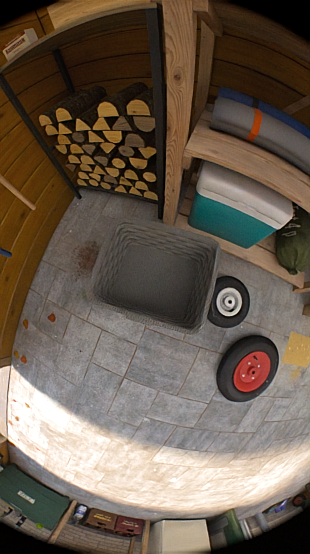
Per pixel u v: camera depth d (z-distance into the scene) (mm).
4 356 711
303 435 397
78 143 529
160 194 658
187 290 775
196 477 474
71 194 924
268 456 422
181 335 744
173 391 683
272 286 741
